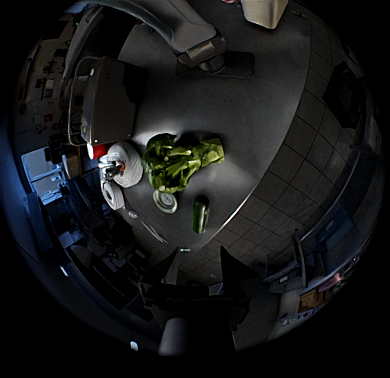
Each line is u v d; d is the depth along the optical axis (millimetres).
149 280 67
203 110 285
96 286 1601
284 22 101
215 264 1698
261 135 244
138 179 427
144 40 288
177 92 299
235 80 233
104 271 2323
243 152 271
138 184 462
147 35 277
